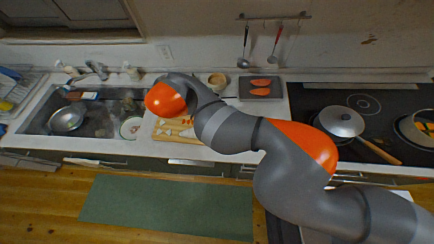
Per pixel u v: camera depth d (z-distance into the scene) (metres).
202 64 1.107
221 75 1.093
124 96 1.311
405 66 0.978
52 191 1.696
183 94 0.511
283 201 0.340
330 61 0.987
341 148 0.822
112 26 0.979
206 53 1.020
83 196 1.643
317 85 1.012
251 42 0.921
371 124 0.869
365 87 0.975
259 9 0.761
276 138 0.372
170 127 0.946
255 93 0.995
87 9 0.908
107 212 1.549
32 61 1.236
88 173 1.753
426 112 0.825
